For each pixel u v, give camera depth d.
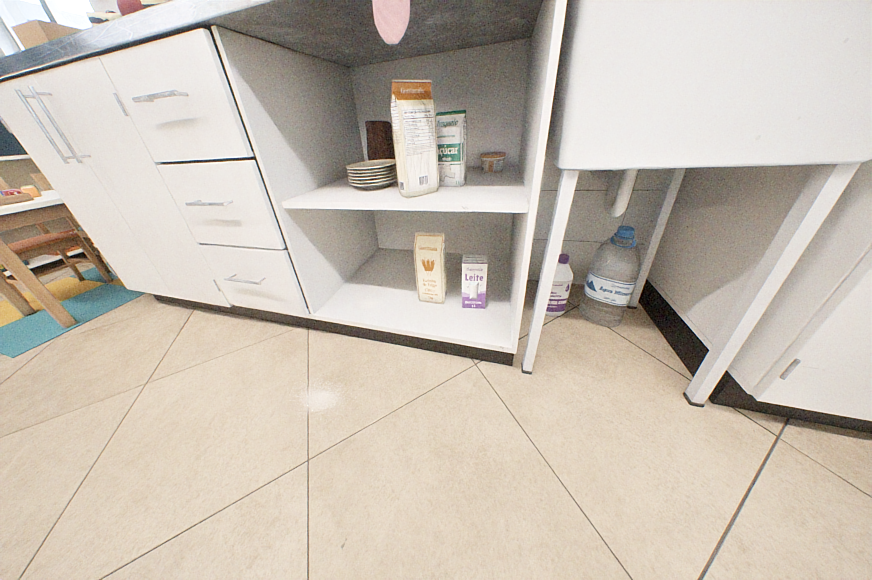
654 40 0.391
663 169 0.926
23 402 0.863
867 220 0.426
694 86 0.403
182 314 1.242
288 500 0.578
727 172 0.696
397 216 1.309
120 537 0.544
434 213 1.242
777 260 0.493
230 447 0.687
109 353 1.041
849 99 0.366
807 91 0.373
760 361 0.577
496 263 1.185
